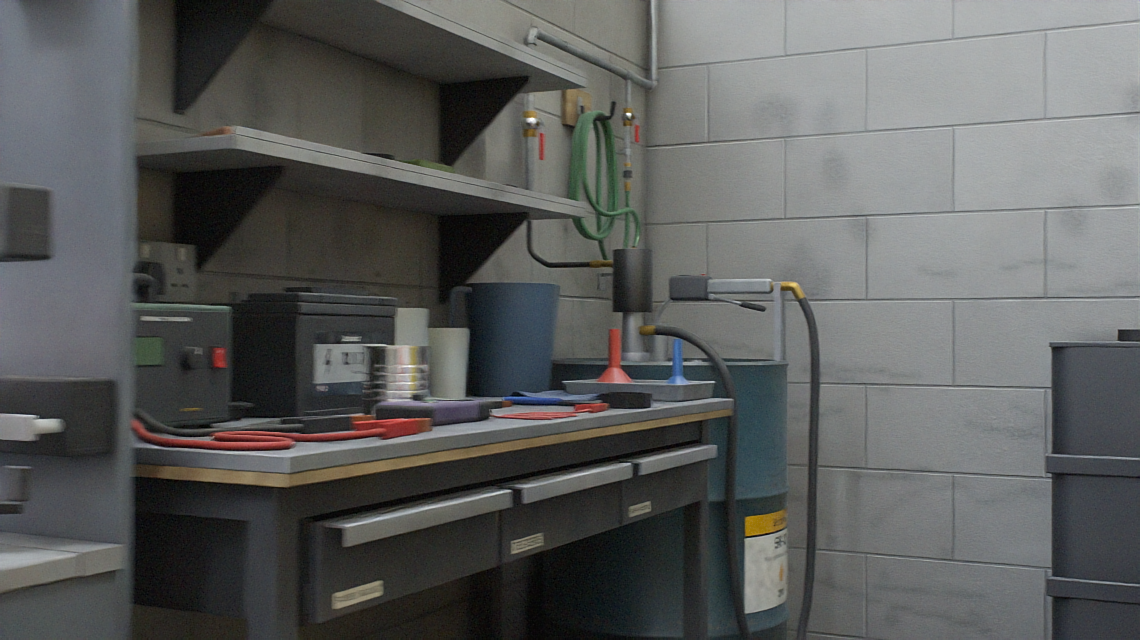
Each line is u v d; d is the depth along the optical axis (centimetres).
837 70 339.9
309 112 226.9
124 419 132.8
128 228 133.3
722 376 267.2
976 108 323.5
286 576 137.2
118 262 132.8
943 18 327.5
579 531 199.2
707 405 242.9
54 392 128.7
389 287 249.1
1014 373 318.3
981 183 322.6
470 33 227.0
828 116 340.8
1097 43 310.7
